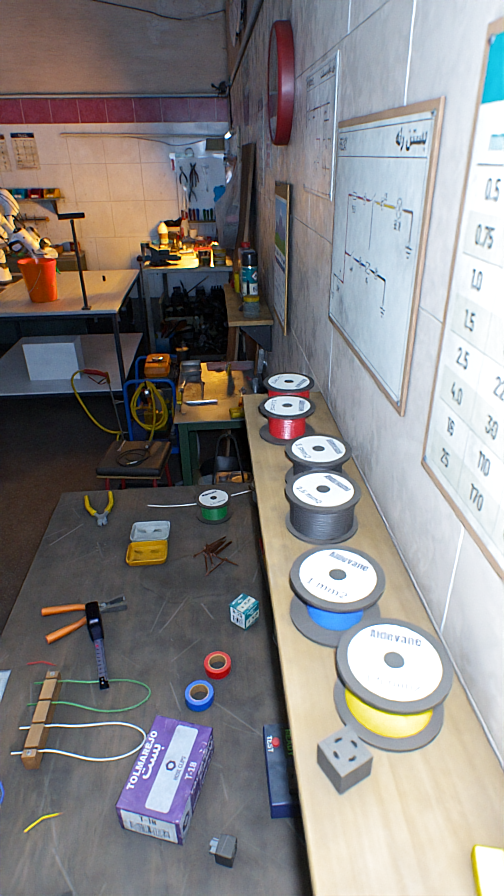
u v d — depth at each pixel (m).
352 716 0.482
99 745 0.924
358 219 0.778
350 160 0.804
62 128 4.996
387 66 0.638
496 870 0.367
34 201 5.266
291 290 1.526
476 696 0.490
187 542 1.404
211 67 4.877
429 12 0.514
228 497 1.487
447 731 0.473
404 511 0.661
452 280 0.483
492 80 0.398
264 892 0.737
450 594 0.539
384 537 0.711
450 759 0.451
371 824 0.408
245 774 0.878
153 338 4.288
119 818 0.794
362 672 0.462
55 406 4.291
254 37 2.200
